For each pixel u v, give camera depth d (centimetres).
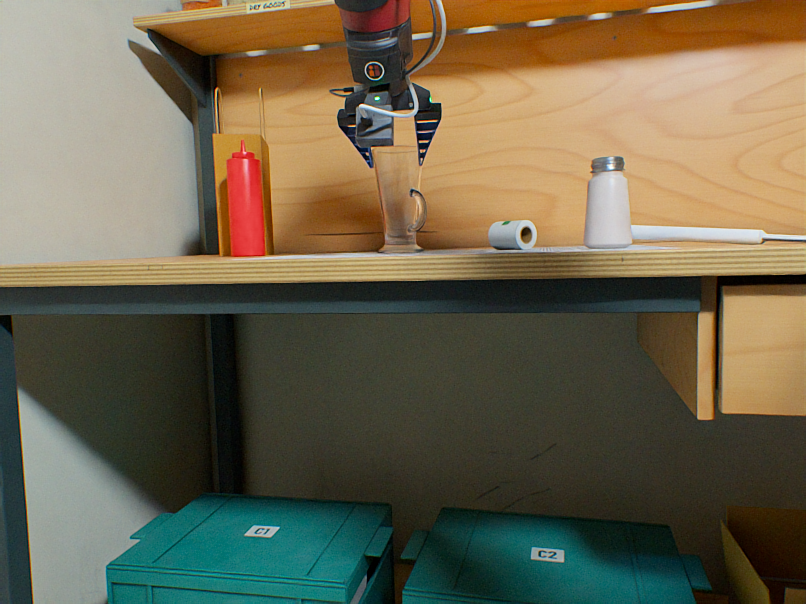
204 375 158.8
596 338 137.8
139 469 134.3
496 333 142.6
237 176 104.5
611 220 76.8
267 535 113.1
